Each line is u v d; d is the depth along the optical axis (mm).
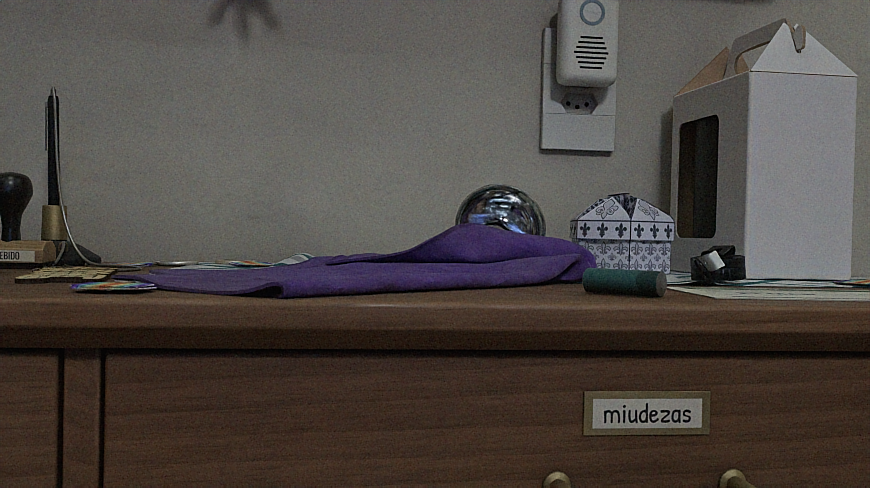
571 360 466
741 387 479
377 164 848
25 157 803
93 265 711
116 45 812
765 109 716
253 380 443
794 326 460
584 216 774
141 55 815
